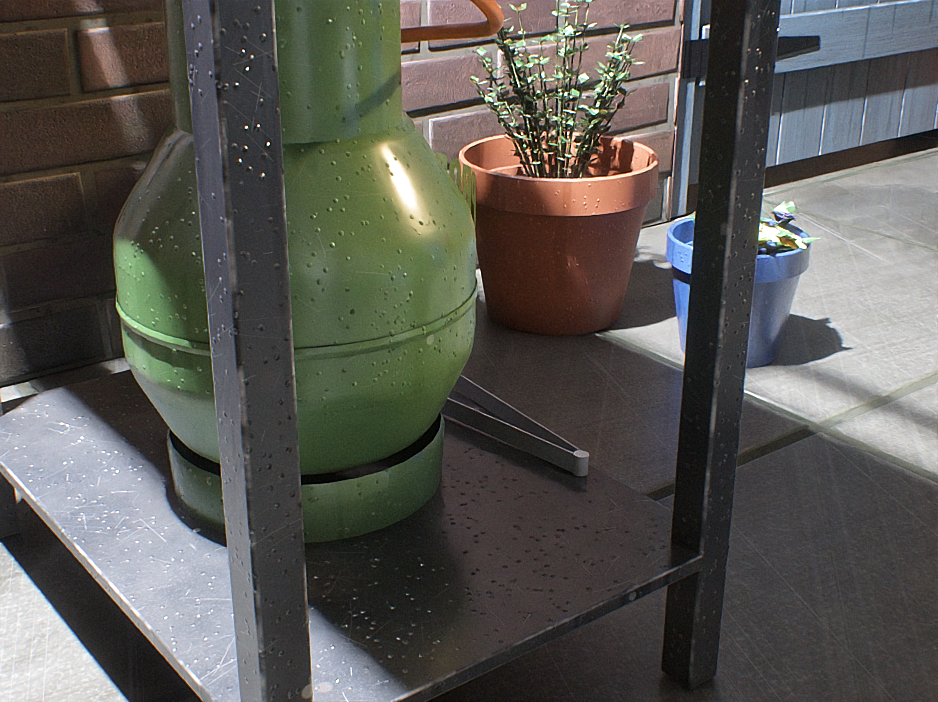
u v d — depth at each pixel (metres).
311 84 0.761
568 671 0.911
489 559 0.838
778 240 1.366
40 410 1.047
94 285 1.391
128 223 0.812
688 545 0.851
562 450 0.952
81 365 1.414
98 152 1.346
